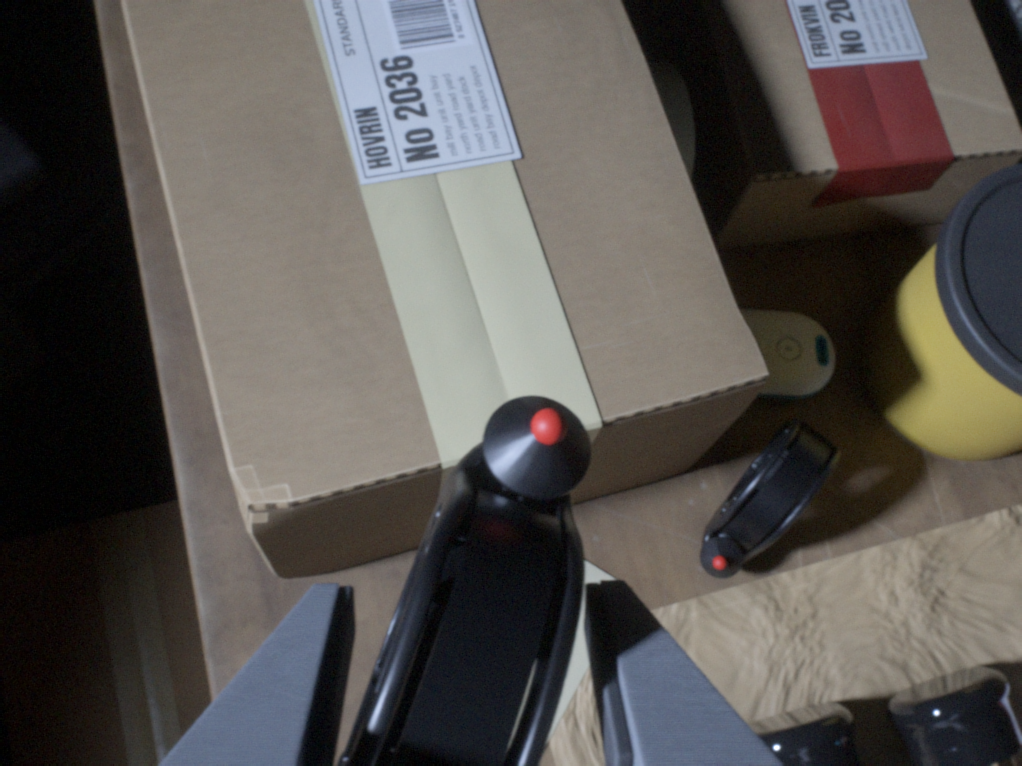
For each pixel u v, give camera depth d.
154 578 0.984
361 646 0.371
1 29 0.896
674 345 0.309
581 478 0.141
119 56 0.445
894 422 0.420
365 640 0.372
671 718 0.114
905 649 0.391
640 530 0.397
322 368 0.294
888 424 0.424
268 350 0.295
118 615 0.969
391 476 0.286
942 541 0.408
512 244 0.315
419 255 0.310
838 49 0.413
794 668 0.384
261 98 0.323
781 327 0.420
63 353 1.290
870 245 0.453
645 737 0.111
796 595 0.394
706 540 0.390
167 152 0.313
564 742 0.367
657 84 0.403
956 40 0.423
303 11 0.336
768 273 0.442
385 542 0.357
